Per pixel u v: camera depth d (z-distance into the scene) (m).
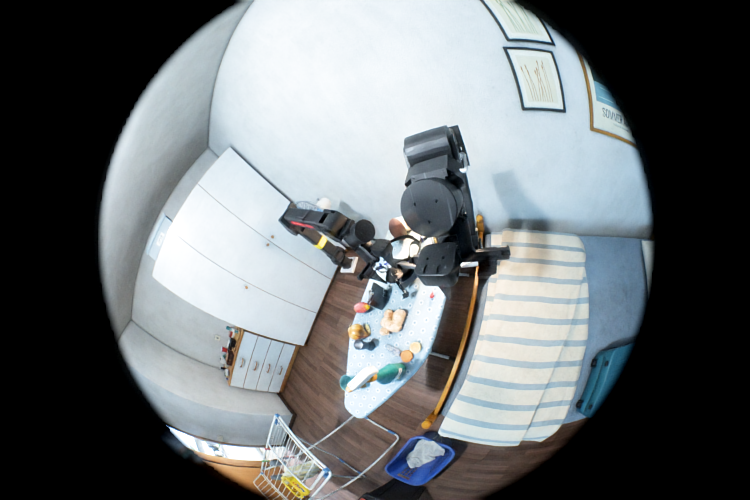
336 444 0.863
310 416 1.201
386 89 0.527
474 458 0.332
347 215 1.630
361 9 0.175
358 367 0.565
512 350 0.512
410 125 0.659
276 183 1.529
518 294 0.635
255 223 1.426
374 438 0.827
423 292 0.615
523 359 0.451
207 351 1.144
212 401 0.585
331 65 0.452
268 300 1.521
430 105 0.535
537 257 0.649
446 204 0.153
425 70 0.399
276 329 1.556
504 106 0.385
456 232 0.216
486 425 0.336
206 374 0.893
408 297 0.637
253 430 0.732
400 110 0.604
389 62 0.406
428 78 0.427
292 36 0.281
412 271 0.667
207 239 1.032
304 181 1.351
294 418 1.222
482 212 0.949
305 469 0.288
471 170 0.738
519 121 0.398
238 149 1.153
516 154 0.532
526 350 0.466
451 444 0.505
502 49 0.176
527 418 0.231
